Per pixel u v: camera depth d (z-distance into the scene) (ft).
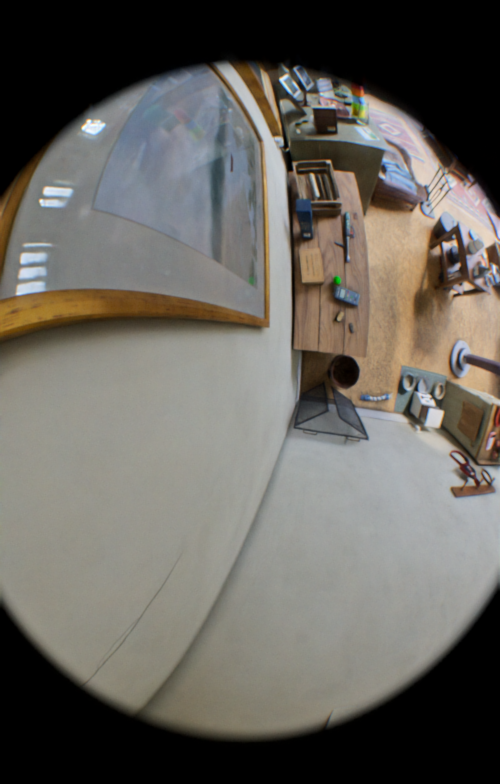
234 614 1.036
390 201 2.581
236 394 1.127
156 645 0.395
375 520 1.792
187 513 0.731
